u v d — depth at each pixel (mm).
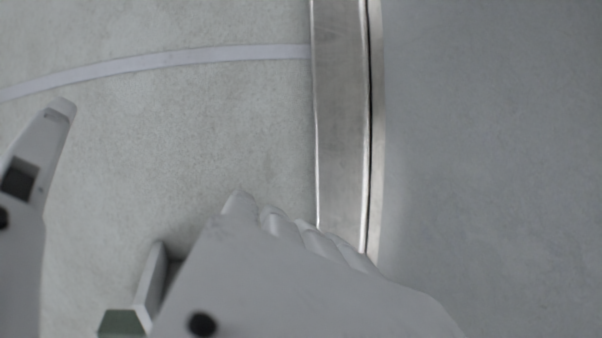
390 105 446
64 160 410
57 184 413
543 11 157
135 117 442
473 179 287
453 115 310
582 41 127
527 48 188
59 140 58
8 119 345
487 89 250
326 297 55
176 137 472
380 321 54
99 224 457
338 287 61
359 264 113
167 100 453
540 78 181
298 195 563
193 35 440
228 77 475
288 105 517
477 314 268
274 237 71
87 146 422
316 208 548
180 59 441
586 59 128
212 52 454
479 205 278
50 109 69
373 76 486
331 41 479
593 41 116
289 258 64
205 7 433
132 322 409
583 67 133
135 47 413
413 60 369
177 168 484
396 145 443
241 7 451
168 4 411
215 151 498
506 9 198
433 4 301
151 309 340
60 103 80
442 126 332
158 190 482
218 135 493
